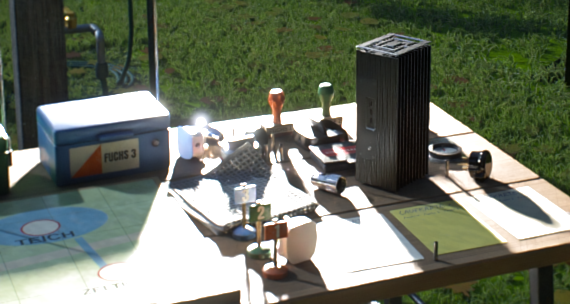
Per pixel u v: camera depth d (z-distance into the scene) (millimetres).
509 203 1838
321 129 2028
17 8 3239
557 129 4262
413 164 1896
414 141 1886
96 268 1600
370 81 1847
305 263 1652
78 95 4563
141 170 1926
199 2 5708
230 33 5307
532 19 5598
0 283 1562
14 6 3236
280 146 1979
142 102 1975
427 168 1924
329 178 1859
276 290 1582
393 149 1848
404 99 1841
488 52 5110
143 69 4873
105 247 1656
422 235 1733
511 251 1693
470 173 1916
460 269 1654
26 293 1538
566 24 5476
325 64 4872
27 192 1860
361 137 1878
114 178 1911
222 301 1544
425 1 5827
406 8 5669
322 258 1666
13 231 1700
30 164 1961
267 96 4542
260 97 4500
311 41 5269
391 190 1866
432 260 1664
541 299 1791
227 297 1545
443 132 2110
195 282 1566
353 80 4690
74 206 1777
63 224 1721
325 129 2024
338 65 4898
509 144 4133
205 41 5187
